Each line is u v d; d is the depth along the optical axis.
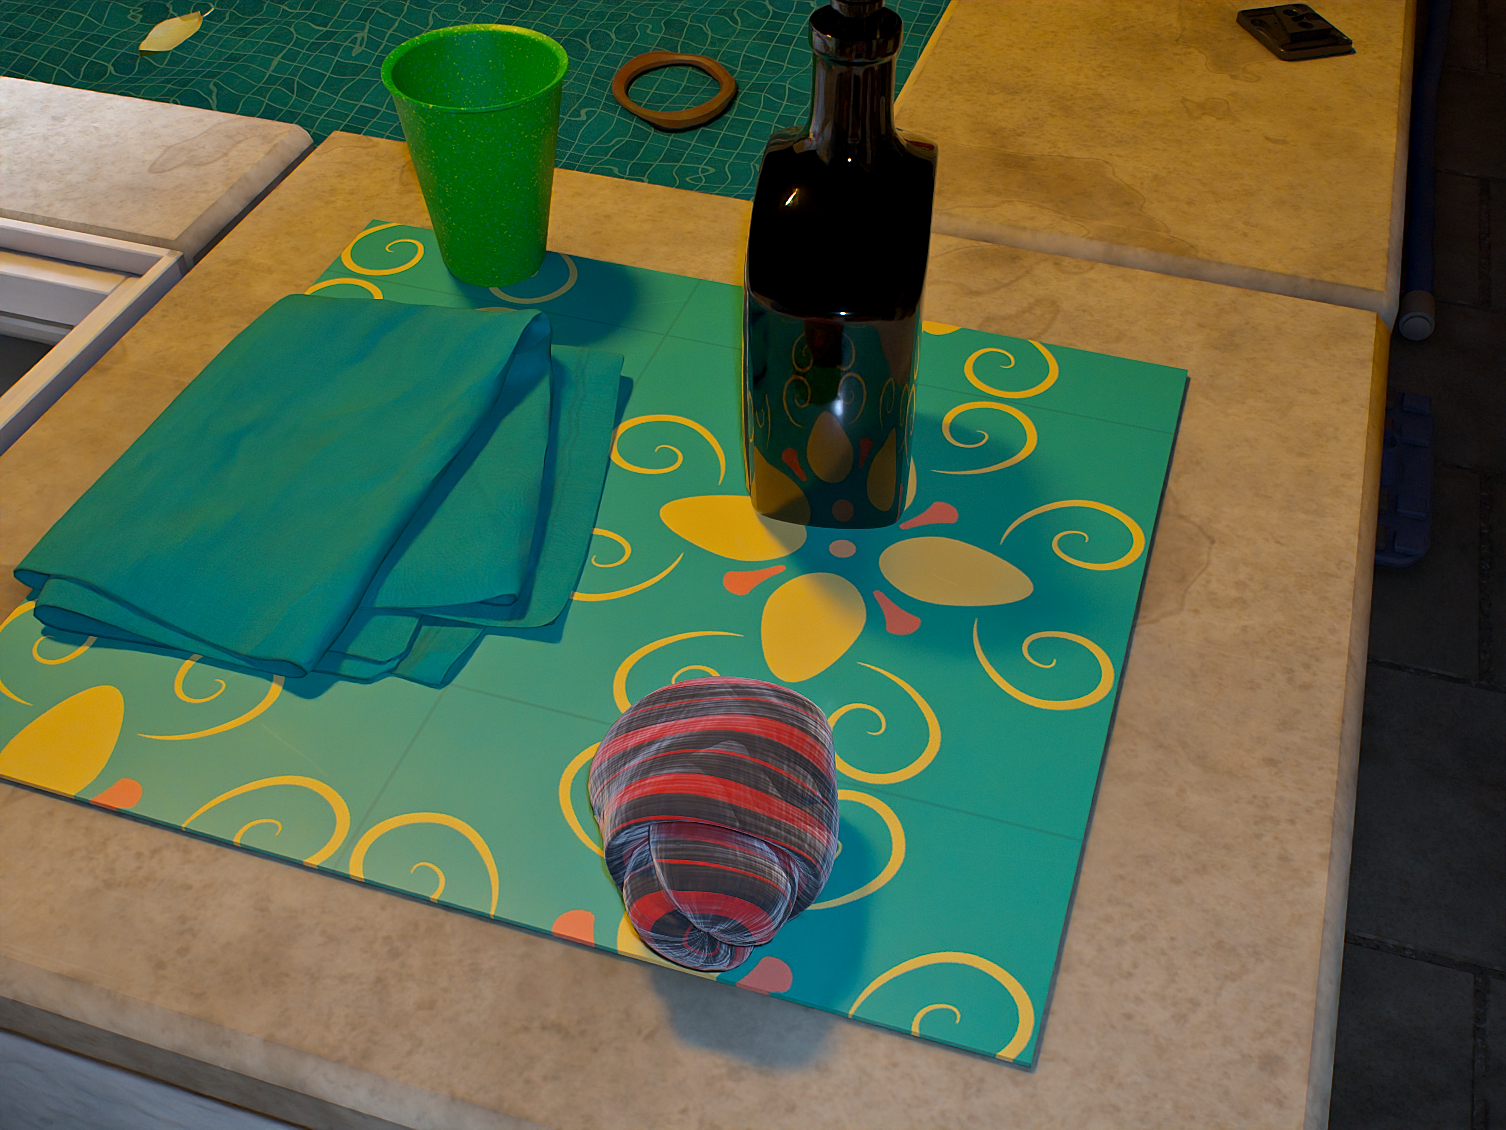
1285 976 0.548
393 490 0.679
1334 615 0.672
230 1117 0.602
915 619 0.663
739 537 0.697
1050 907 0.563
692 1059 0.524
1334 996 0.551
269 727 0.618
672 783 0.522
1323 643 0.660
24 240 0.876
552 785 0.600
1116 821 0.595
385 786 0.598
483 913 0.560
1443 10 3.101
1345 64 1.027
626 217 0.885
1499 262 2.538
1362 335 0.814
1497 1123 1.496
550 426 0.729
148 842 0.583
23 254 0.881
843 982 0.541
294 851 0.577
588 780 0.602
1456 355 2.359
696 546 0.693
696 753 0.530
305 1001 0.538
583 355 0.764
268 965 0.547
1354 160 0.940
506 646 0.650
